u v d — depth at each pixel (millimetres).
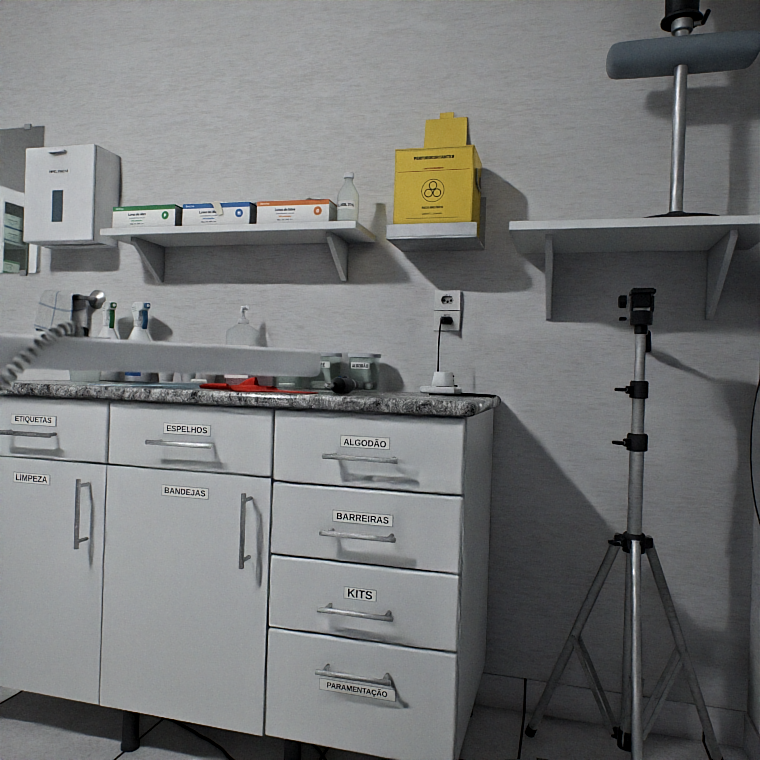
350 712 1391
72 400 1579
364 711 1383
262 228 1847
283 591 1433
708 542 1717
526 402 1841
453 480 1337
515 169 1853
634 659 1385
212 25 2104
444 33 1908
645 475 1759
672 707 1729
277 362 712
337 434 1402
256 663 1448
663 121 1752
